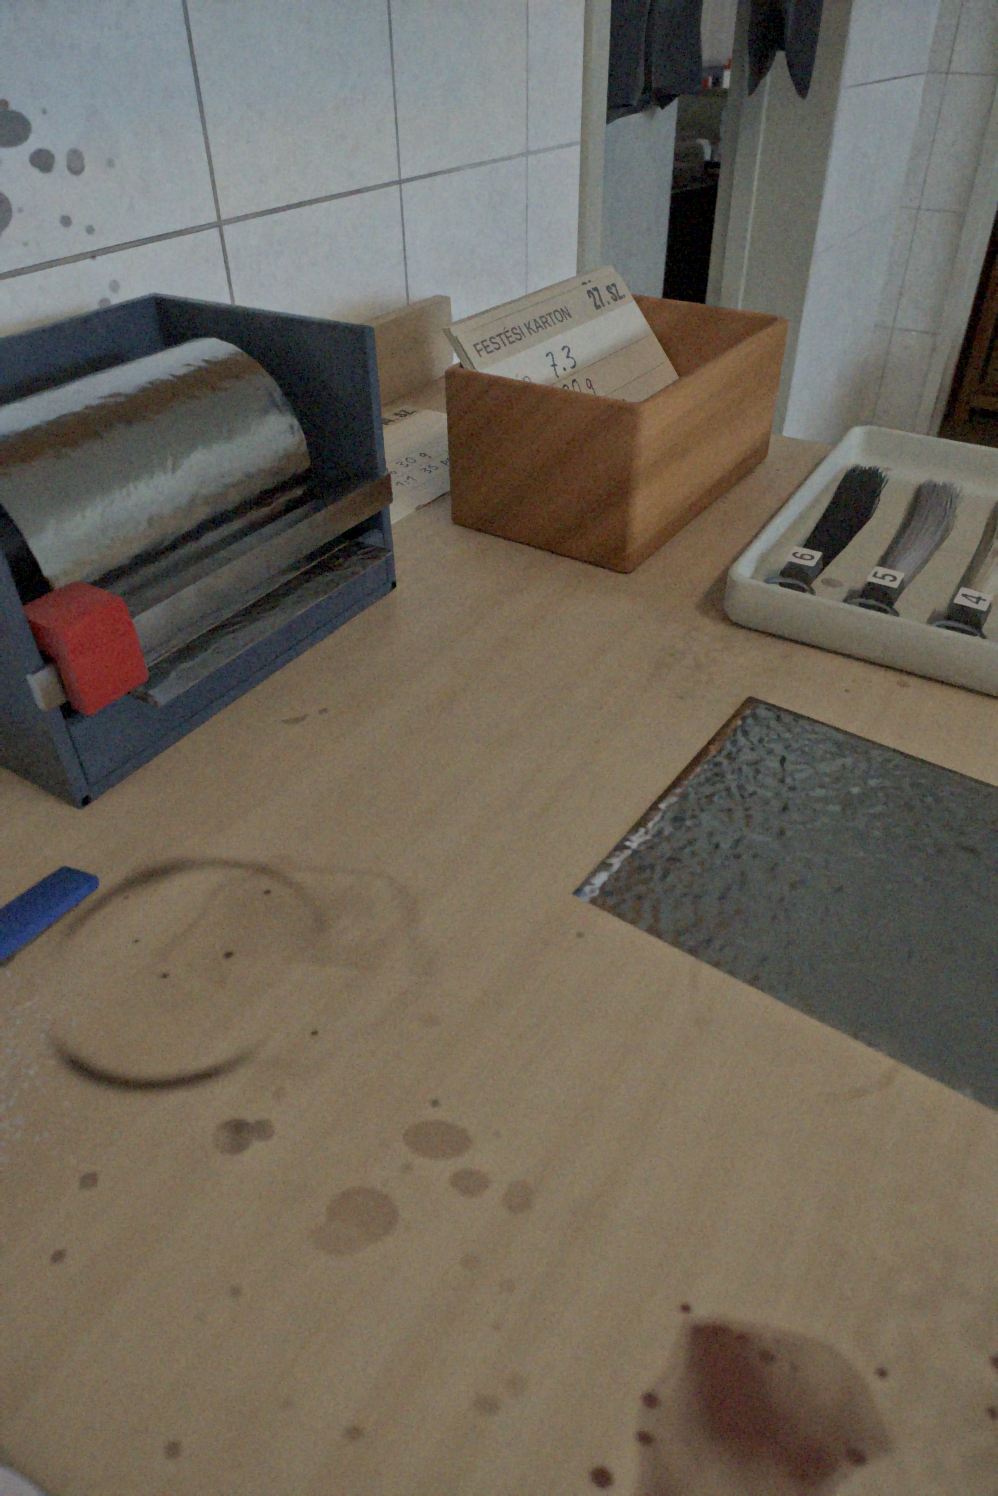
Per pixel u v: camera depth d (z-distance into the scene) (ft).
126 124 1.339
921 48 4.690
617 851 0.935
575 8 2.147
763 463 1.698
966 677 1.123
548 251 2.390
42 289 1.317
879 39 4.078
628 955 0.835
